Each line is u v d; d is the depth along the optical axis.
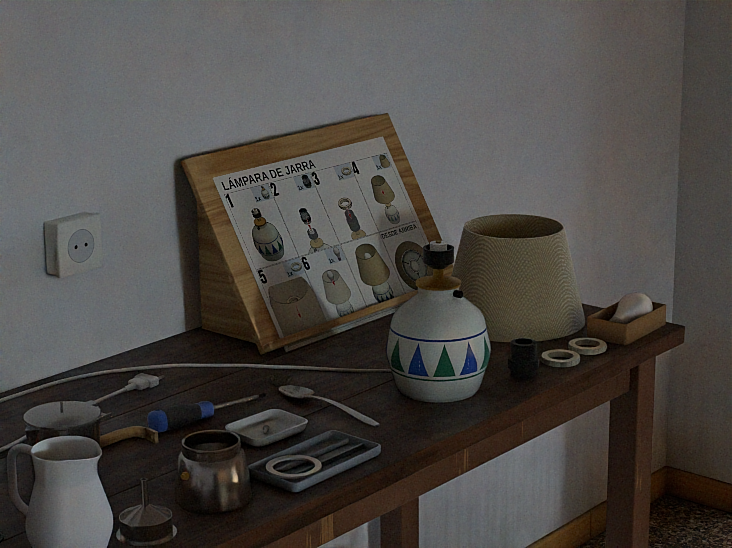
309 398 2.451
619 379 2.731
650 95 3.789
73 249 2.503
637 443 2.781
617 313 2.714
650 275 3.930
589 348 2.631
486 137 3.329
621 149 3.731
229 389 2.492
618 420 2.792
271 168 2.778
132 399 2.454
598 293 3.761
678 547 3.869
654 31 3.753
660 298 3.986
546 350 2.652
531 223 2.844
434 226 3.006
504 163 3.392
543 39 3.422
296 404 2.427
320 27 2.894
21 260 2.476
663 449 4.130
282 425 2.338
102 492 1.907
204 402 2.368
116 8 2.532
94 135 2.542
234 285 2.642
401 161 3.007
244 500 2.075
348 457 2.223
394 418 2.369
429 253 2.410
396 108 3.095
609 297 3.801
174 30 2.631
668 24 3.795
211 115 2.725
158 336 2.721
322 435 2.275
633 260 3.856
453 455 2.402
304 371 2.567
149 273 2.681
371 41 3.006
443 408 2.406
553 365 2.577
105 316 2.624
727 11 3.772
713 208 3.907
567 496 3.814
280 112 2.852
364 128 2.970
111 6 2.524
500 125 3.359
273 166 2.783
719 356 3.983
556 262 2.712
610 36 3.615
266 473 2.155
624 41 3.662
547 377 2.529
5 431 2.335
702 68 3.845
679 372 4.068
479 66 3.270
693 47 3.849
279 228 2.742
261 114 2.816
